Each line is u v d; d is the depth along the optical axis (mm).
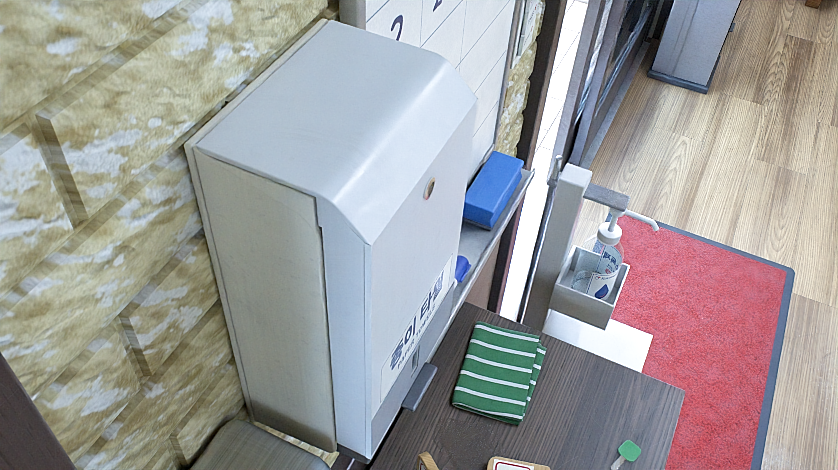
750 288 2287
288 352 486
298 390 518
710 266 2340
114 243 365
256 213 395
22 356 334
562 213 1102
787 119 2880
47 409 365
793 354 2134
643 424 994
